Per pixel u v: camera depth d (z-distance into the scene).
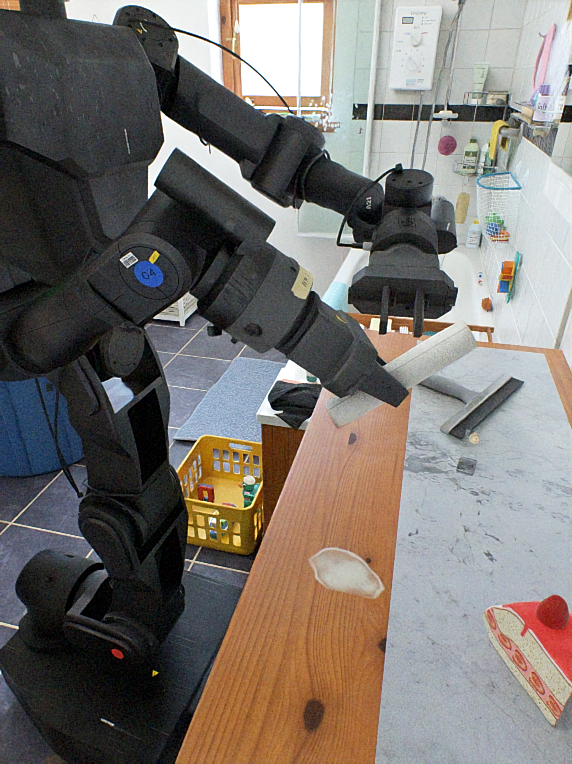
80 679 1.207
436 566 0.617
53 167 0.625
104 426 0.844
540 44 1.901
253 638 0.538
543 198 1.480
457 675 0.506
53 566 1.246
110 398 0.915
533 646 0.475
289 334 0.477
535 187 1.613
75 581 1.214
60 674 1.218
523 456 0.798
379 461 0.788
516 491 0.731
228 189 0.415
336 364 0.471
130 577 1.002
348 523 0.677
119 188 0.714
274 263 0.447
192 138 3.086
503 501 0.713
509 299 1.716
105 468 0.935
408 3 2.527
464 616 0.561
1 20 0.545
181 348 3.065
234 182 3.148
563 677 0.445
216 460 2.022
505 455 0.800
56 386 0.825
